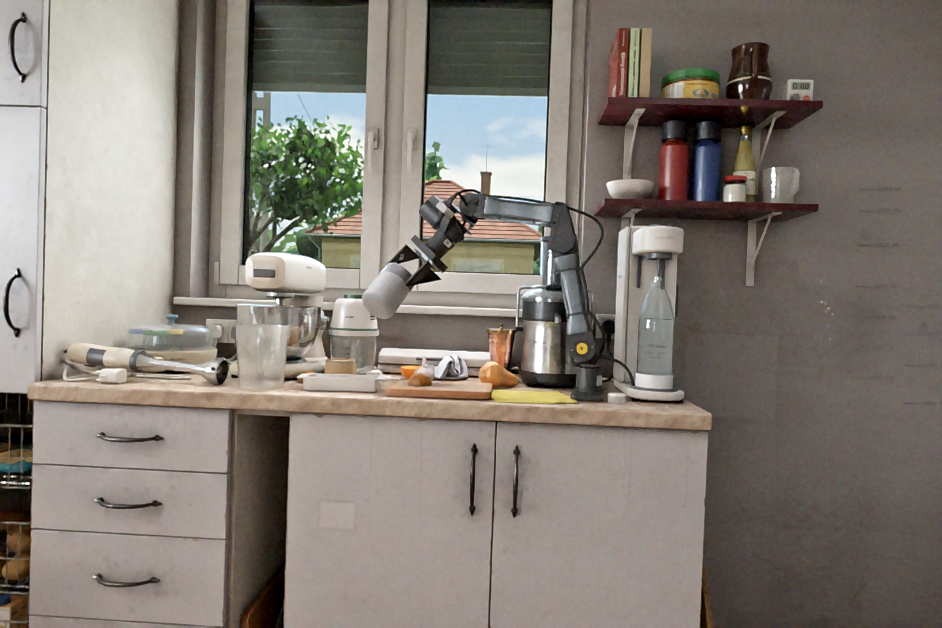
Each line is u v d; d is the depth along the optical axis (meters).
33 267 1.398
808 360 1.870
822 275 1.863
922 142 1.842
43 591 1.399
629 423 1.305
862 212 1.854
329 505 1.362
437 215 1.543
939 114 1.838
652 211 1.762
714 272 1.880
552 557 1.339
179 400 1.355
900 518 1.864
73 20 1.480
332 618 1.366
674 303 1.548
